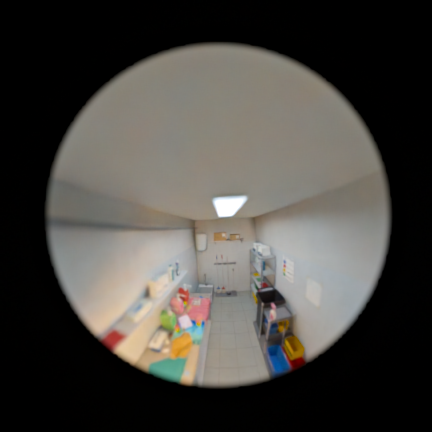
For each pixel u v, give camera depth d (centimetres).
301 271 91.4
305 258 88.1
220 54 5.1
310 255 81.0
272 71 6.6
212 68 7.0
